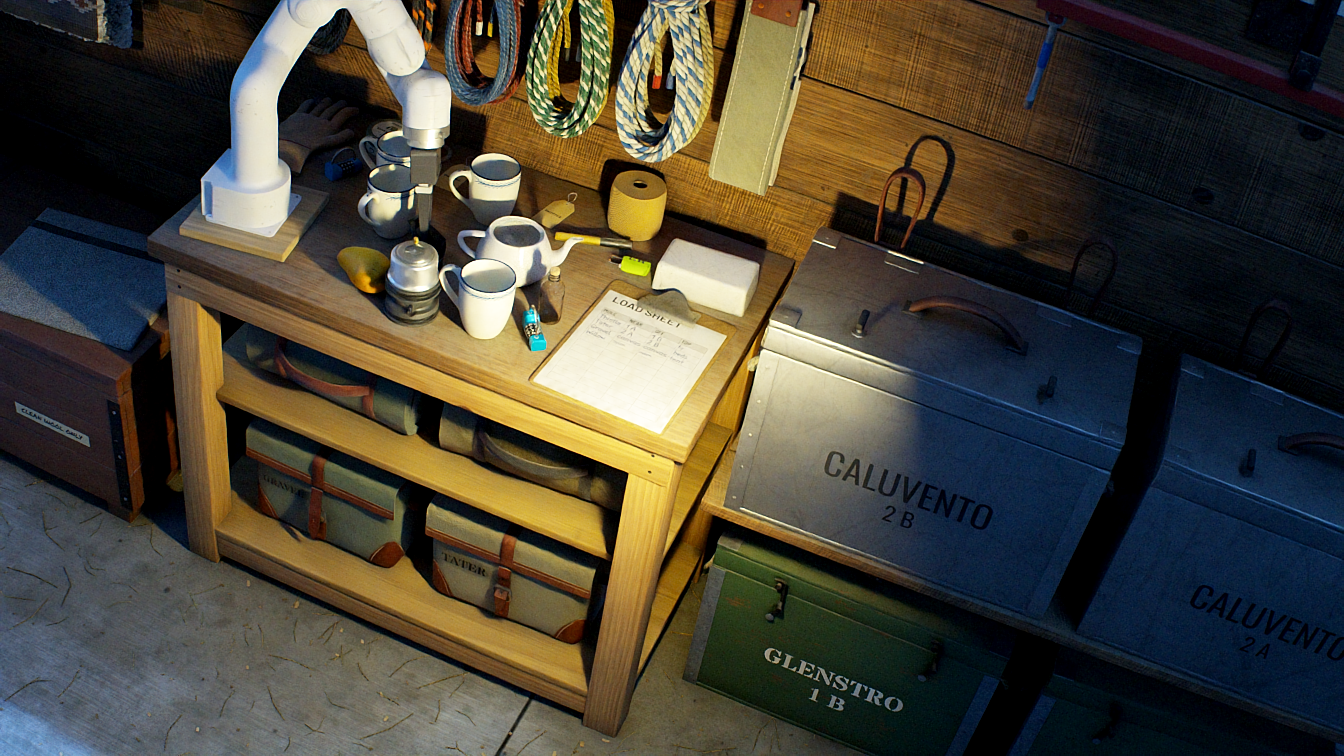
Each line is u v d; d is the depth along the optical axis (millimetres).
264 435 2800
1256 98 2214
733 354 2469
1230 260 2383
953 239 2561
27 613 2786
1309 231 2299
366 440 2692
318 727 2715
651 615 2922
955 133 2446
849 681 2760
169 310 2583
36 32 3079
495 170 2648
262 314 2492
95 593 2858
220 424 2787
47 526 2967
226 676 2766
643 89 2428
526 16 2466
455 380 2409
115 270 2950
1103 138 2351
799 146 2570
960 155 2466
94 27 2485
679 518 2664
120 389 2764
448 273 2519
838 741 2868
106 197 3150
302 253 2502
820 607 2682
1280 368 2458
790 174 2608
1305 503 2121
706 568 2860
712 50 2397
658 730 2838
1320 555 2132
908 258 2440
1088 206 2429
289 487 2867
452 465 2678
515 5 2444
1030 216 2480
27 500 3010
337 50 2812
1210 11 2166
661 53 2401
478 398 2412
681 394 2367
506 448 2608
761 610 2743
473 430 2618
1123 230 2429
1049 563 2336
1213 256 2391
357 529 2851
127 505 2959
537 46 2439
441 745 2732
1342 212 2258
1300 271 2344
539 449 2592
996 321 2279
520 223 2549
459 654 2840
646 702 2886
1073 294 2534
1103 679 2564
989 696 2640
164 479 3056
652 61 2580
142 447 2920
